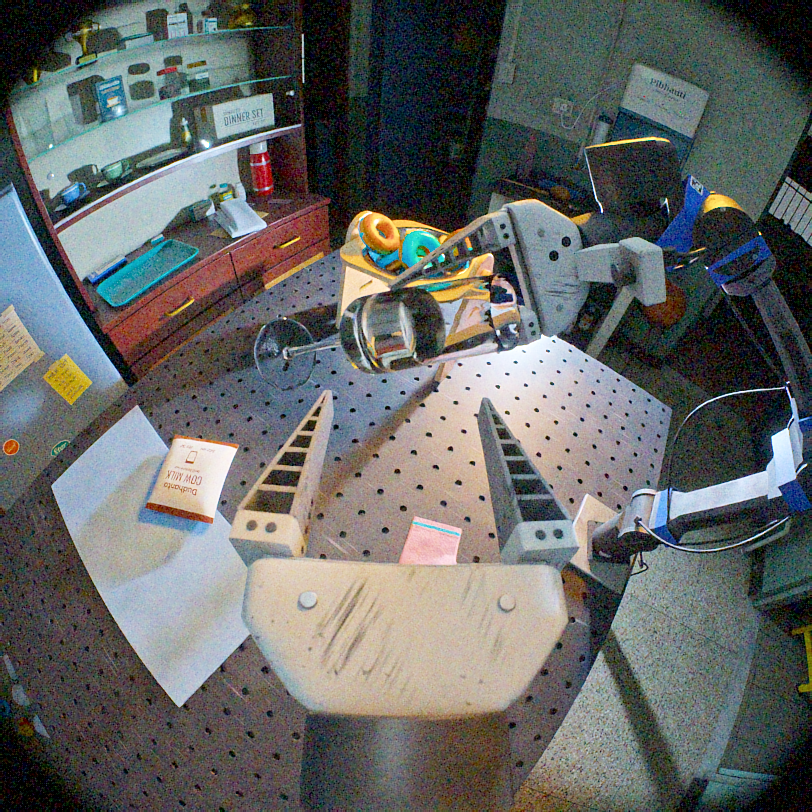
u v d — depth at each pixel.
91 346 0.631
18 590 0.367
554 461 0.672
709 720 0.849
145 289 0.851
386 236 0.673
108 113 0.556
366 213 0.660
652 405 0.791
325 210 1.306
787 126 0.663
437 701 0.074
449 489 0.621
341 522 0.569
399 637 0.088
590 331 2.153
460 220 3.077
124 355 0.877
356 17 1.377
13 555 0.402
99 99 0.499
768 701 0.822
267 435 0.651
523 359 0.832
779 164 0.823
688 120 0.907
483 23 2.167
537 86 1.328
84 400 0.669
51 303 0.487
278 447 0.640
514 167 1.775
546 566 0.110
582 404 0.767
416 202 3.147
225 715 0.360
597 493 0.646
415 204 3.154
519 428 0.712
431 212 3.133
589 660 0.451
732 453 1.746
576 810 0.696
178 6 0.482
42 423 0.570
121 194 0.674
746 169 0.971
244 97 0.879
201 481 0.539
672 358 2.214
